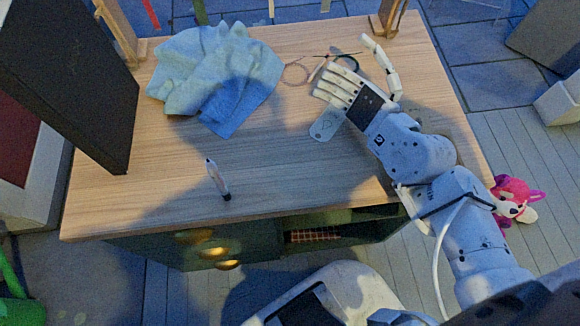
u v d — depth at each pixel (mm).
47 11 428
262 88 691
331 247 1229
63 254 1337
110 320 1224
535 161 1479
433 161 459
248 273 1287
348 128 643
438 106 662
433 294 1240
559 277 126
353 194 581
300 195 582
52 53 429
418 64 712
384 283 911
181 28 1910
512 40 1737
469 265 402
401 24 768
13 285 1191
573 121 1540
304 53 734
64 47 455
